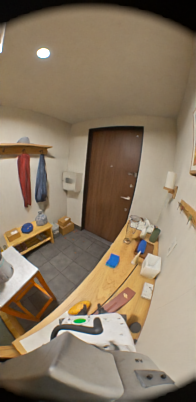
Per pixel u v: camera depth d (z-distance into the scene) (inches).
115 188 60.86
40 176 51.00
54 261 52.90
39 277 19.82
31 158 47.48
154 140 36.09
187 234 12.28
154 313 8.01
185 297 5.01
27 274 17.06
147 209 49.19
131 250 26.58
